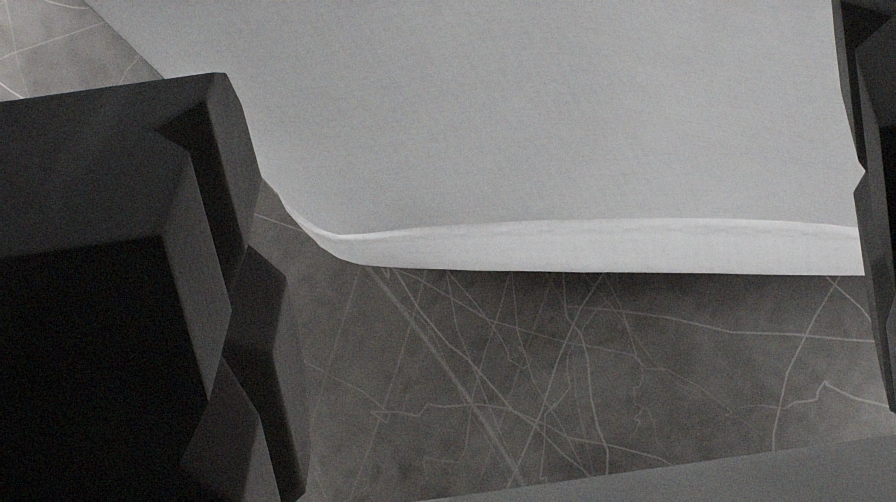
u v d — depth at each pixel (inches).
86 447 3.26
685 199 11.51
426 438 13.26
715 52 9.62
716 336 12.83
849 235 11.55
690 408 12.89
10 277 3.14
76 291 3.15
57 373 3.21
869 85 3.15
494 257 12.11
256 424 3.51
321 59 9.92
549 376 13.07
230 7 9.40
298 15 9.54
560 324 13.03
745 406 12.82
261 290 3.82
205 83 3.56
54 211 3.23
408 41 9.88
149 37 9.77
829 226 11.56
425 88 10.32
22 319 3.17
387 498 13.33
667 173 11.25
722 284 12.81
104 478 3.28
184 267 3.21
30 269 3.14
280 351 3.77
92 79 13.60
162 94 3.54
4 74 13.73
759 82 9.79
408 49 9.95
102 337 3.18
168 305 3.16
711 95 10.16
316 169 11.10
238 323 3.68
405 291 13.23
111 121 3.48
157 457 3.27
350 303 13.31
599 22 9.67
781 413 12.77
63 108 3.55
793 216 11.52
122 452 3.27
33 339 3.18
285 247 13.39
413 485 13.29
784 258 11.77
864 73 3.19
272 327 3.76
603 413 13.01
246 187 3.70
